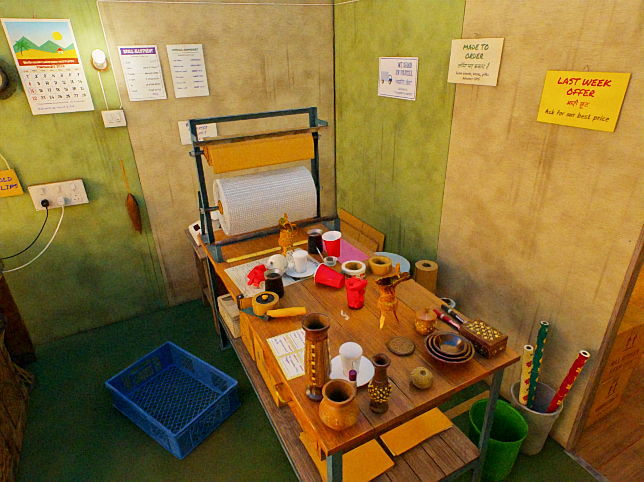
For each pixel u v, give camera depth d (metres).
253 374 2.034
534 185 1.763
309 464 1.592
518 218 1.873
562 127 1.601
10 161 2.297
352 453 1.611
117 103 2.427
